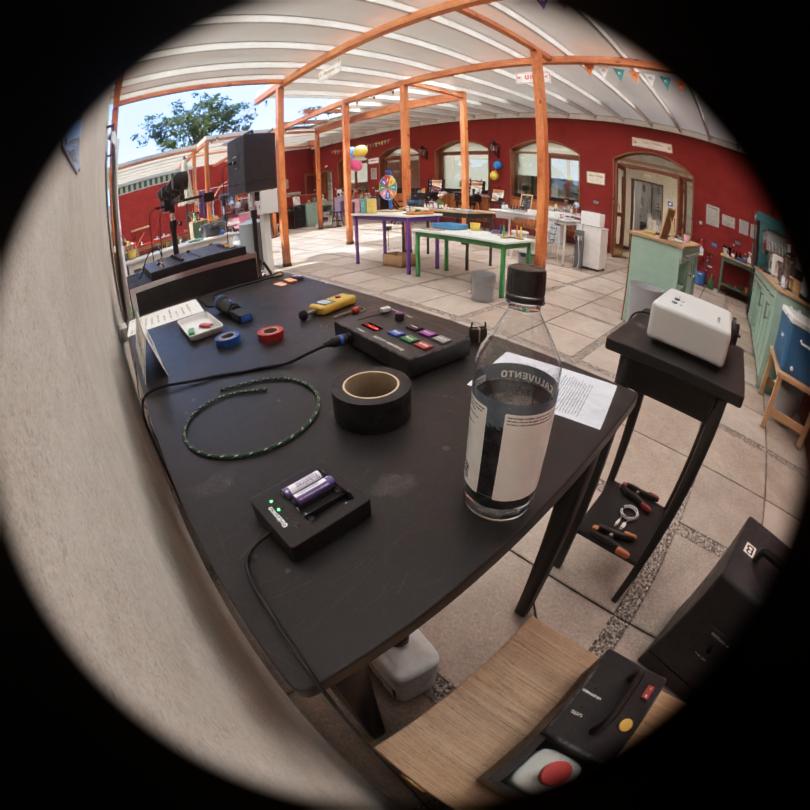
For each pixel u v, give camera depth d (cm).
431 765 34.5
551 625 94.3
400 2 197.9
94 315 54.4
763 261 326.6
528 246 377.6
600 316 335.9
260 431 55.3
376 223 1092.8
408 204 519.2
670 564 103.7
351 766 56.3
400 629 29.1
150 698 9.6
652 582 99.3
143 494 49.2
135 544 27.0
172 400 63.6
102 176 147.5
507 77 435.8
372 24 250.6
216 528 38.7
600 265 526.2
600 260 520.7
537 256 396.3
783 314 156.6
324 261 567.7
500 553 37.0
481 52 328.2
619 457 114.6
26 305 13.8
